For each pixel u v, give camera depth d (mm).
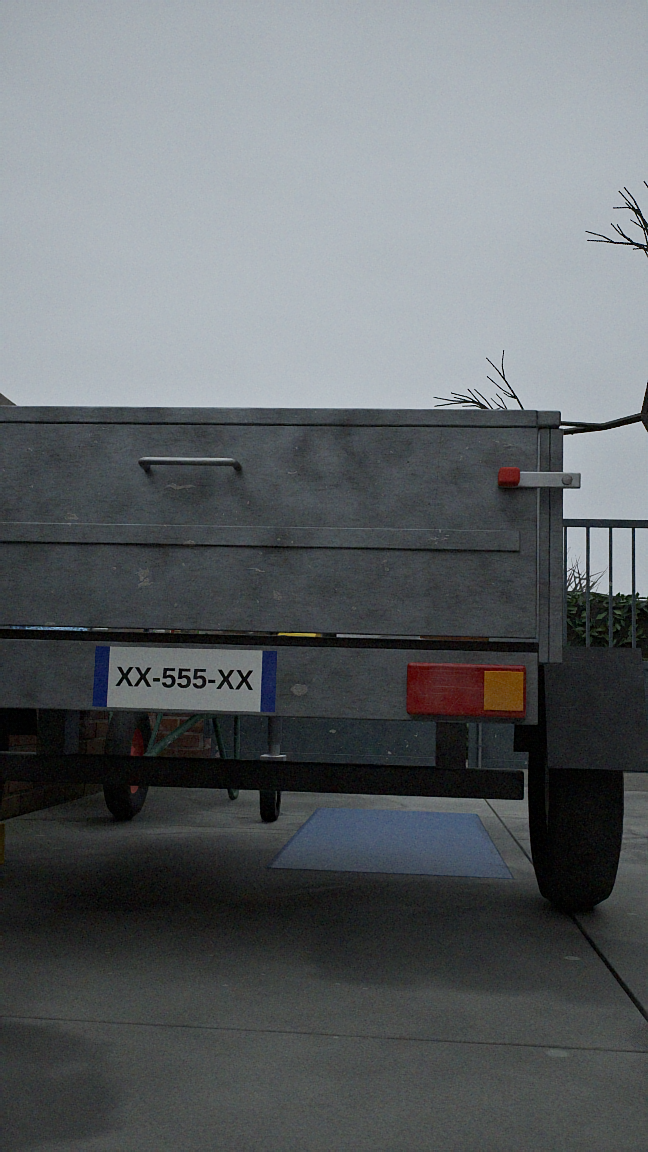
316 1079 1159
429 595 1566
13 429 1647
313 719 5345
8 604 1615
